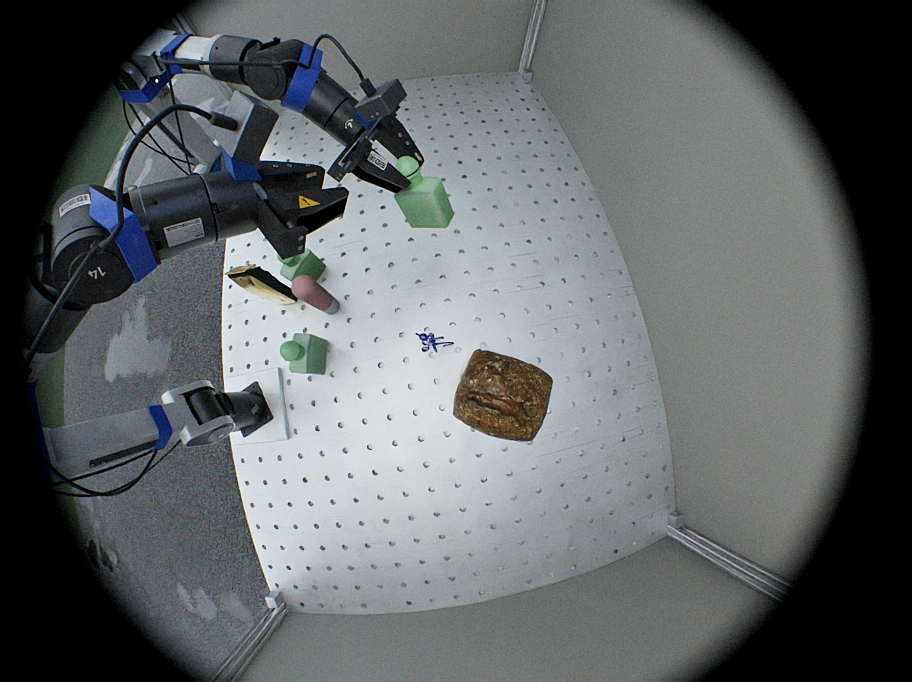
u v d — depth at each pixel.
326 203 0.212
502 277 0.521
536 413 0.405
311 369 0.434
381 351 0.496
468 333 0.502
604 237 0.540
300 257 0.448
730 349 0.308
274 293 0.436
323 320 0.506
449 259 0.527
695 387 0.388
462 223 0.542
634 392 0.482
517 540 0.435
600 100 0.427
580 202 0.555
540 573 0.421
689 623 0.211
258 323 0.505
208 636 0.916
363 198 0.554
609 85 0.384
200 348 1.257
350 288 0.517
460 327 0.504
